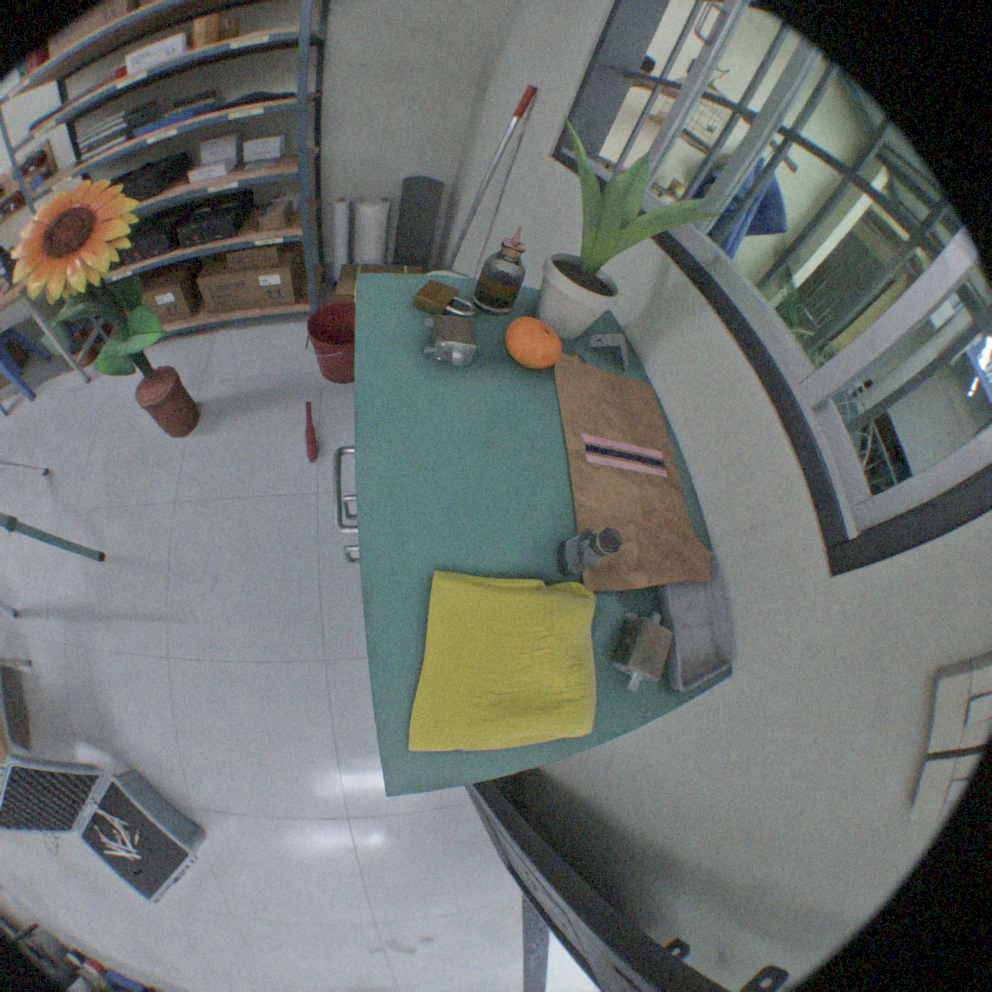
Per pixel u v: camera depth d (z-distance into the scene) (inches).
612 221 9.43
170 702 34.20
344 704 38.99
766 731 8.51
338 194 46.44
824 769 4.58
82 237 13.96
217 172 27.85
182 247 36.39
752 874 4.74
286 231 40.13
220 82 17.04
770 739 8.12
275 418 51.35
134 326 29.03
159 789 28.46
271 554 44.18
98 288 21.71
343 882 28.34
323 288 64.20
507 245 12.60
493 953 23.34
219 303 51.41
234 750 33.87
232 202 37.09
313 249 57.80
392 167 42.45
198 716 34.49
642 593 12.03
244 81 18.67
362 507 11.53
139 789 25.49
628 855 14.47
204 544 42.86
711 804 9.95
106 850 16.89
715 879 6.67
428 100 29.34
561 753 9.49
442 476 12.39
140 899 16.44
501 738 9.11
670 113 7.33
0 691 19.11
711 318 11.67
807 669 7.35
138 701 32.90
